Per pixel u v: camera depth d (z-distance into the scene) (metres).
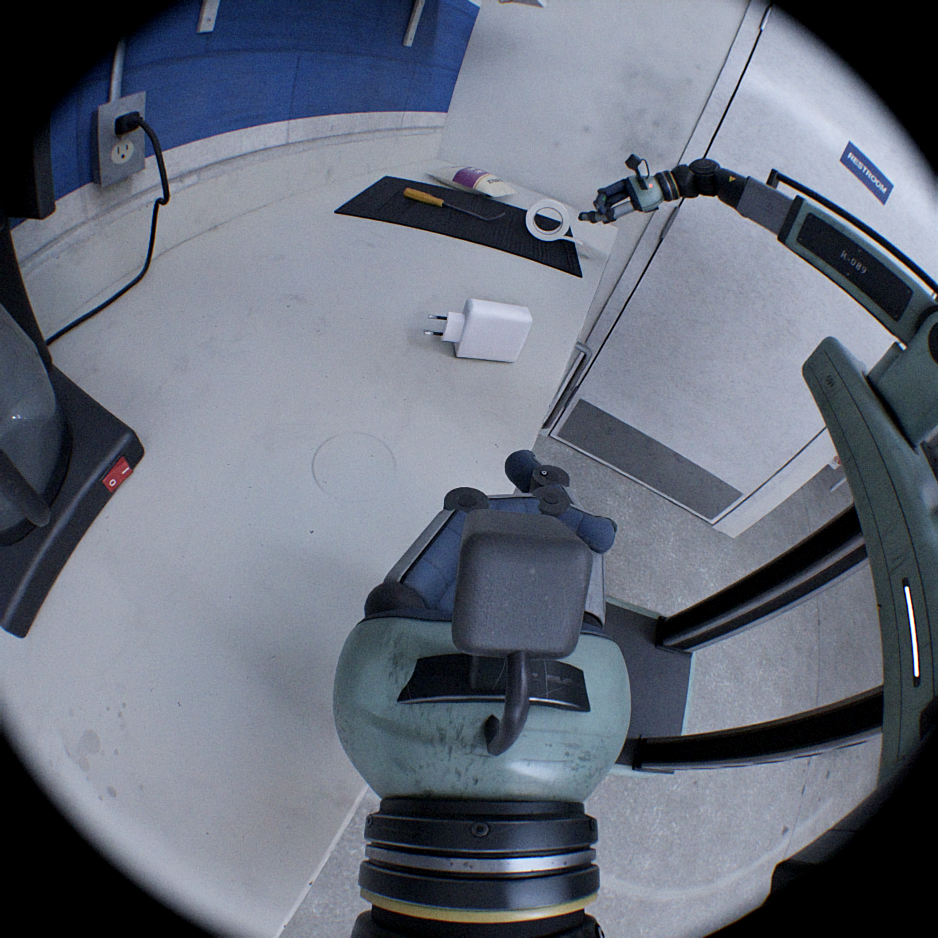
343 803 0.161
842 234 0.305
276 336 0.368
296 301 0.410
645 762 0.701
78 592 0.173
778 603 0.646
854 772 0.857
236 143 0.429
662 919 0.513
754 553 1.602
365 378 0.362
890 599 0.198
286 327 0.379
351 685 0.091
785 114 0.513
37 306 0.248
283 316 0.389
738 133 0.635
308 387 0.338
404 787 0.069
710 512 1.579
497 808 0.060
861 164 0.463
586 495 1.548
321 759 0.175
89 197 0.253
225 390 0.312
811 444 1.132
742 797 0.851
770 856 0.635
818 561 0.534
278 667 0.202
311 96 0.486
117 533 0.211
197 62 0.246
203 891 0.084
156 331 0.332
